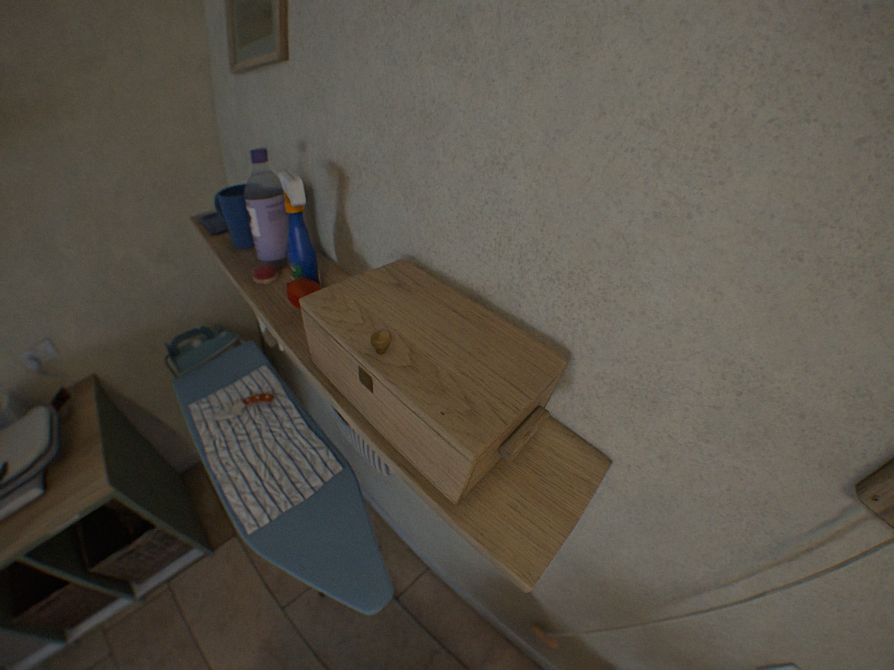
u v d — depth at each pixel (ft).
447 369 1.091
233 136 2.778
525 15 0.735
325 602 4.128
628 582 1.599
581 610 2.152
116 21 1.561
